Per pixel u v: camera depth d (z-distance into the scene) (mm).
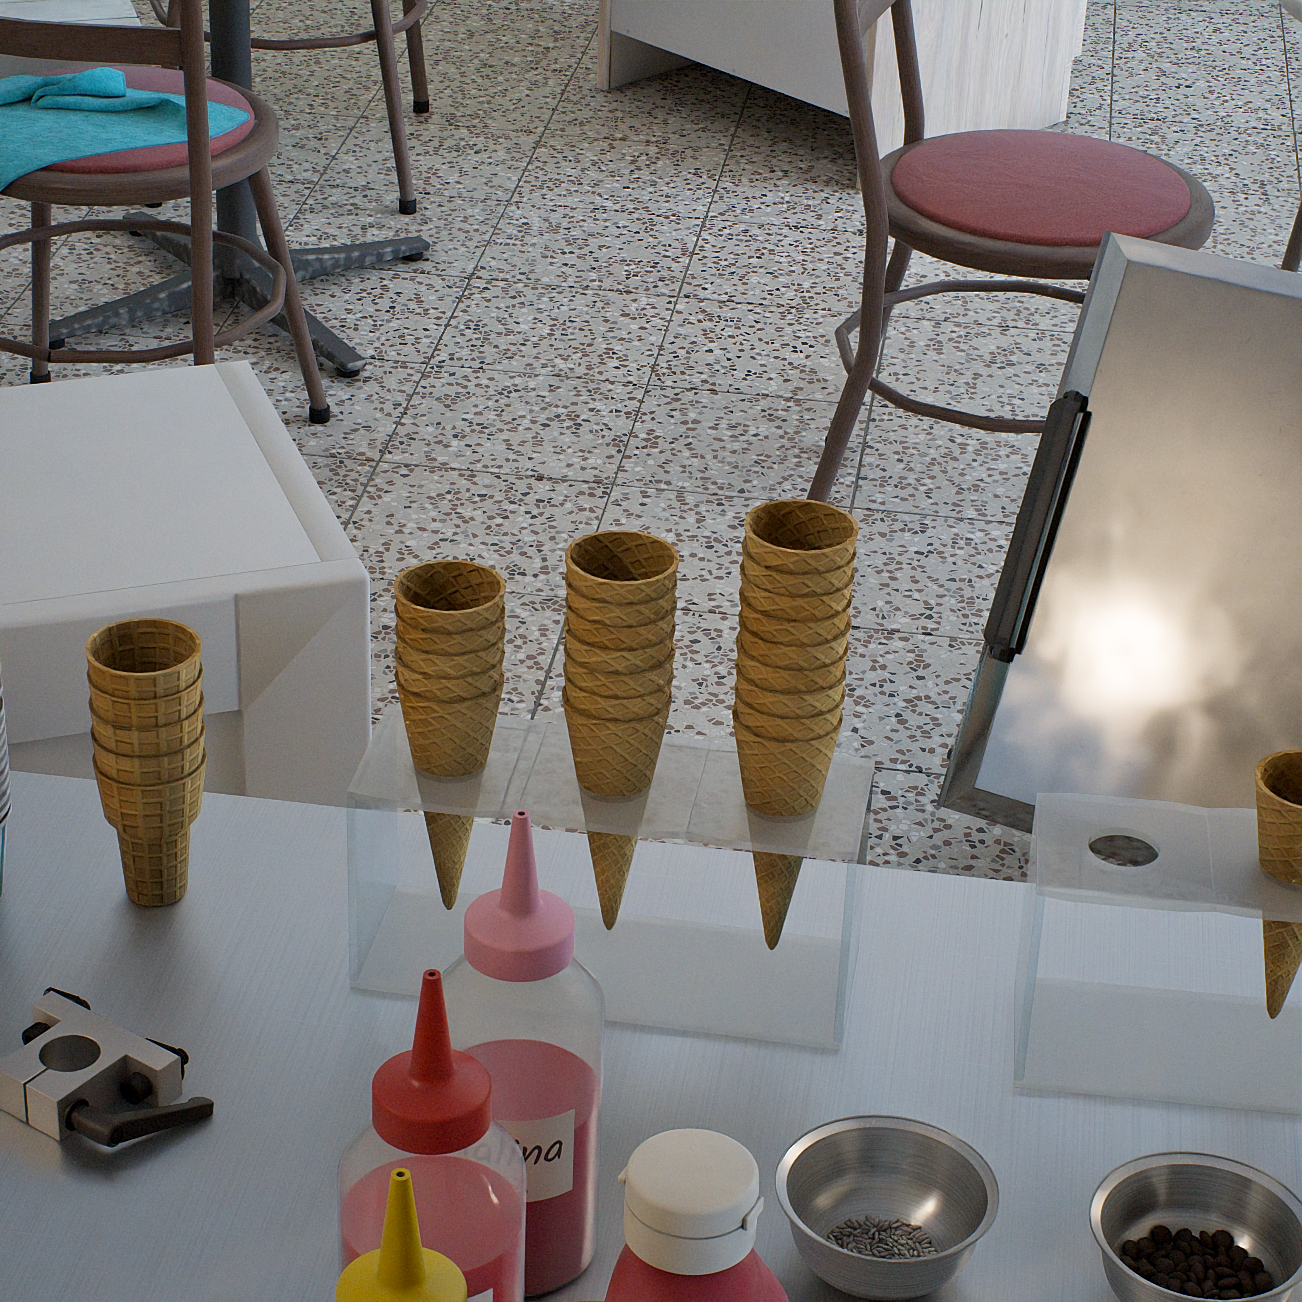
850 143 4887
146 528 2051
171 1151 1281
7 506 2071
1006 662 2987
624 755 1322
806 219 4600
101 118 3531
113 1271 1215
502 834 1498
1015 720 2974
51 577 1987
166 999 1372
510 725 3305
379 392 4021
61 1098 1275
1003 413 4033
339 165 4724
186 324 4186
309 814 1507
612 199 4642
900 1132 1250
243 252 3789
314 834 1492
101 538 2036
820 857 3105
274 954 1404
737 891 1462
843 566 1269
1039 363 4176
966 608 3569
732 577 3614
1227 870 2888
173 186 3430
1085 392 2986
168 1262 1221
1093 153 3559
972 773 2990
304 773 2065
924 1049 1360
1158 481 2946
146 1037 1347
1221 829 2888
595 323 4239
